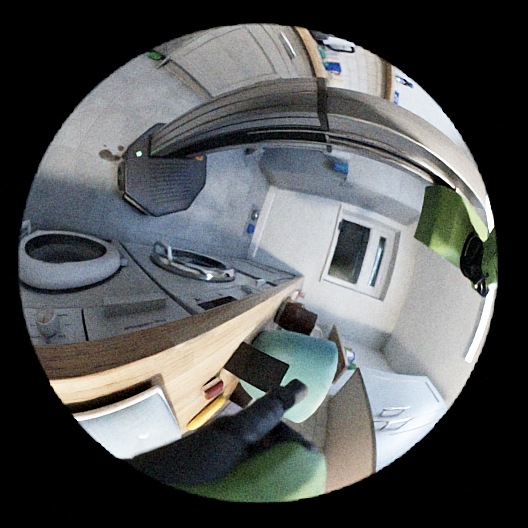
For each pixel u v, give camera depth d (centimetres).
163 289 34.9
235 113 21.3
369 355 116.2
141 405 5.4
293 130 24.7
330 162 123.7
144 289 28.6
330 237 169.5
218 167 108.9
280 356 31.6
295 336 38.3
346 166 110.2
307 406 21.8
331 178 124.4
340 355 89.0
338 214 165.5
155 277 38.1
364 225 165.9
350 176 115.5
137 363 7.3
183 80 32.6
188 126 27.3
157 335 11.7
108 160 34.4
